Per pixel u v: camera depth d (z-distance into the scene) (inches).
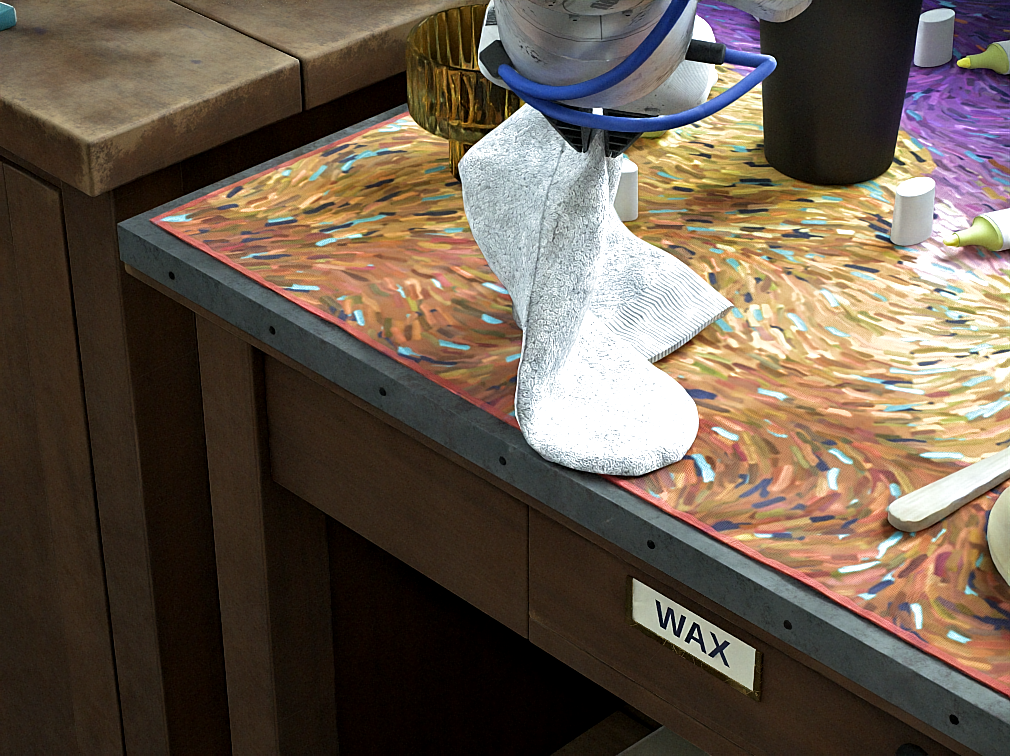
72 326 55.36
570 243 42.40
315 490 51.36
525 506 46.04
